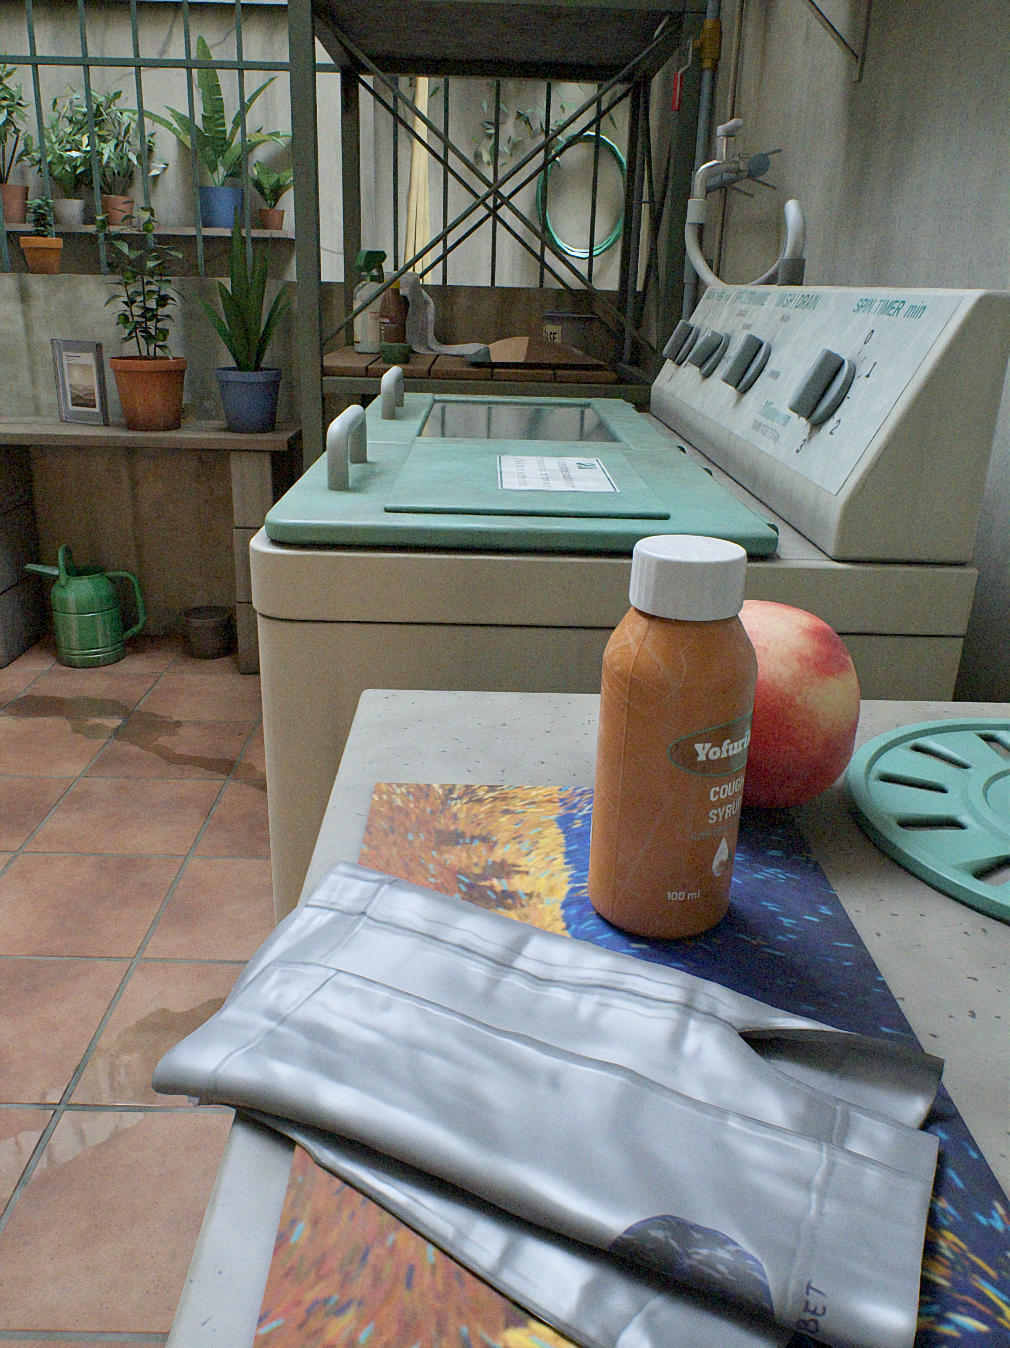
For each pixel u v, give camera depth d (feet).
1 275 8.531
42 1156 3.934
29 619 9.180
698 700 1.003
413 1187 0.785
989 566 2.673
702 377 3.723
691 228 4.646
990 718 1.686
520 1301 0.704
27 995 4.809
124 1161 3.928
